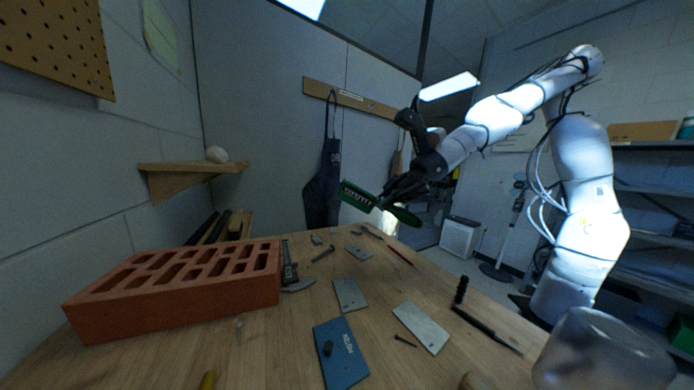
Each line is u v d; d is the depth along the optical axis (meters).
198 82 0.718
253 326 0.229
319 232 0.560
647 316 1.116
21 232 0.169
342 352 0.203
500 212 1.897
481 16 1.616
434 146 0.317
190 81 0.654
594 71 0.343
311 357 0.198
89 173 0.252
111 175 0.292
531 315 0.431
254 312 0.250
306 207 1.147
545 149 1.548
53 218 0.201
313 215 1.181
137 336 0.198
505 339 0.238
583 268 0.358
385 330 0.240
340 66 1.028
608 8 1.178
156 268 0.244
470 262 2.027
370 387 0.175
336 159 1.034
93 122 0.260
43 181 0.192
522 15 1.547
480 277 1.741
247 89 0.817
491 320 0.269
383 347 0.217
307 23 0.876
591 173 0.361
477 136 0.316
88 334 0.176
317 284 0.321
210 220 0.693
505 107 0.317
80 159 0.239
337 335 0.224
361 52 1.075
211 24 0.690
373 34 1.994
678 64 0.969
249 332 0.220
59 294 0.202
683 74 0.958
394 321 0.256
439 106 4.077
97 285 0.189
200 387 0.153
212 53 0.716
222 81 0.760
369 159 1.334
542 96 0.333
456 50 2.128
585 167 0.362
